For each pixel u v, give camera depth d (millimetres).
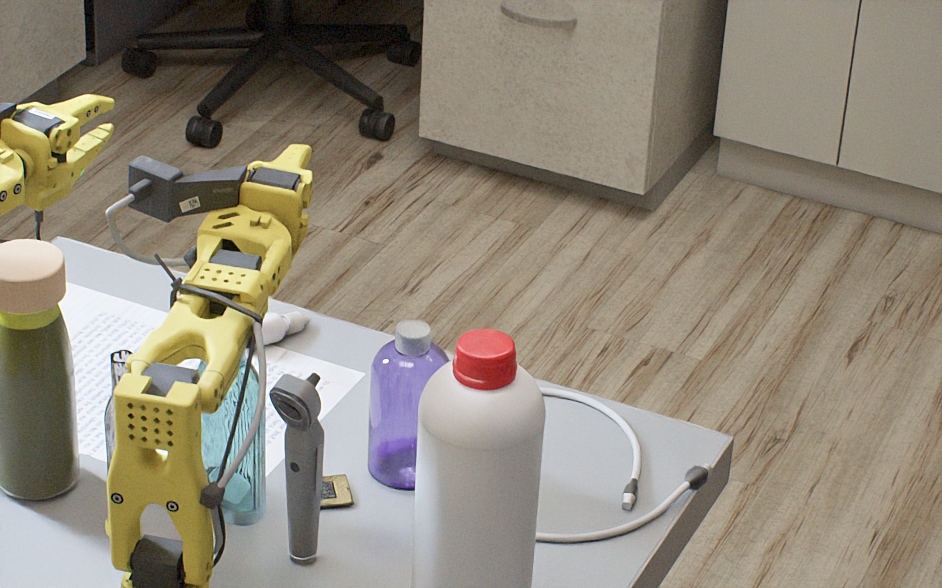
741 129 3929
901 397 3476
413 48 4333
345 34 4255
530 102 3857
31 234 3763
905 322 3662
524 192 3964
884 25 3724
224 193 1574
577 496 1788
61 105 1674
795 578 3088
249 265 1523
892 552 3147
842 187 3954
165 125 4112
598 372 3495
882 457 3339
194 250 1577
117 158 3999
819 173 3961
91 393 1875
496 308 3638
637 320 3628
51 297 1662
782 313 3667
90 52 4283
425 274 3716
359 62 4368
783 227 3905
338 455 1819
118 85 4238
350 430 1849
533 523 1592
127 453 1409
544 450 1838
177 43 4219
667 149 3899
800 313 3670
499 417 1523
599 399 1904
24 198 1627
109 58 4333
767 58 3844
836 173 3946
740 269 3778
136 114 4143
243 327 1474
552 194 3963
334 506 1761
